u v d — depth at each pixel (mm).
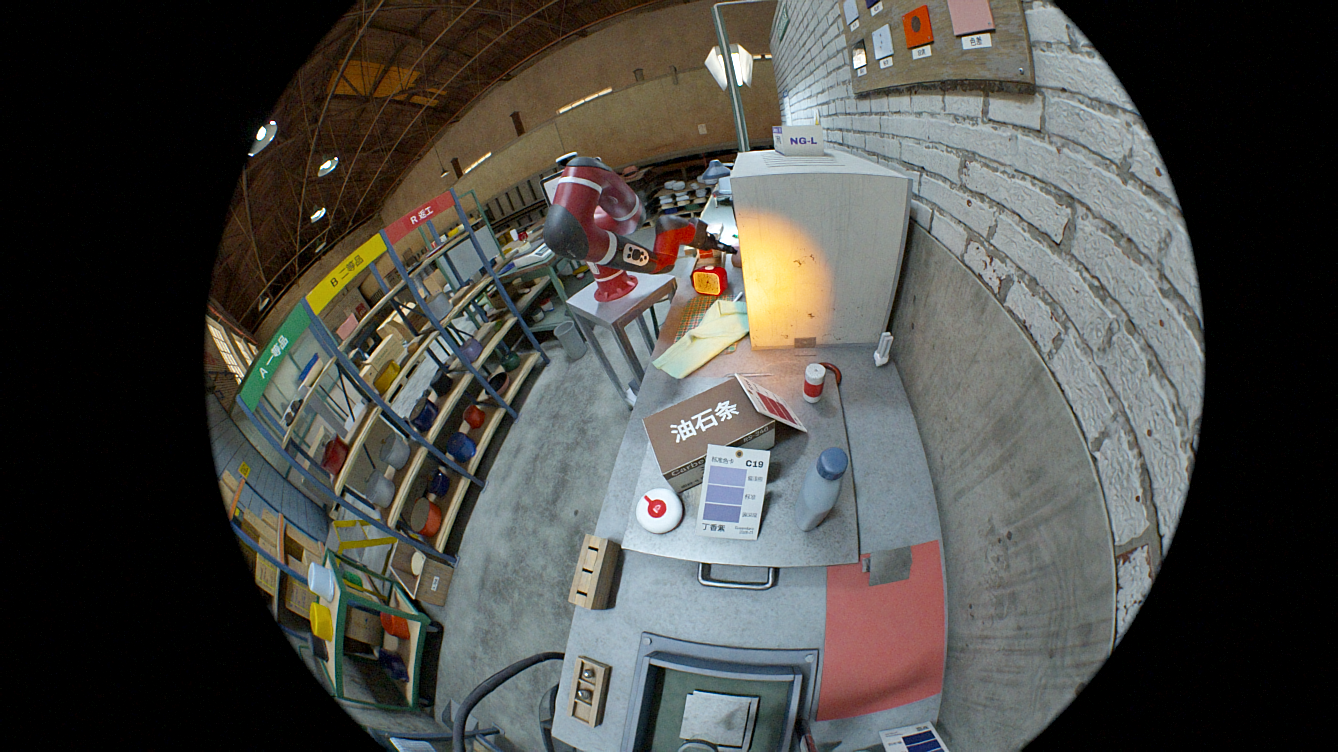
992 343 287
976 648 135
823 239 534
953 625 218
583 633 342
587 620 363
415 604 790
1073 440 118
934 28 122
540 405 2014
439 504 1264
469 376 1539
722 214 1756
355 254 634
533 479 1544
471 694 189
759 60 3233
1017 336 229
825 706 191
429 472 1521
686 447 443
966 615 201
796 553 369
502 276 1998
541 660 456
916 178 423
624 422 1764
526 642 796
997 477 250
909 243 526
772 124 4199
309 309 393
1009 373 248
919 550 344
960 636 185
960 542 299
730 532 398
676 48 5061
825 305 651
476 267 2108
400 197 8172
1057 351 155
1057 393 153
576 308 1183
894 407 571
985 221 257
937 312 450
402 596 684
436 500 1287
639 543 423
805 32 672
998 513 227
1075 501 92
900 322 635
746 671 247
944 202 352
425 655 511
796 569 393
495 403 1898
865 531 408
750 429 445
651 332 2386
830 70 640
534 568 1121
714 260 1143
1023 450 205
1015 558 159
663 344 884
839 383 642
